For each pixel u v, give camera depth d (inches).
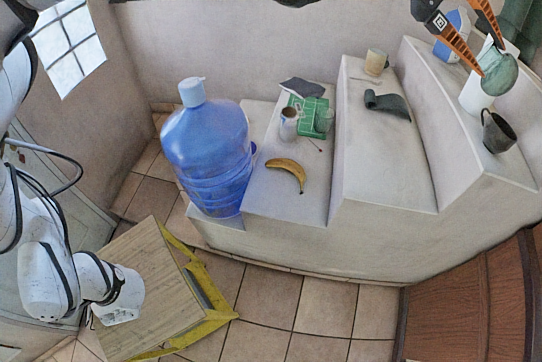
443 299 26.49
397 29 27.64
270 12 31.56
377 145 21.29
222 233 34.99
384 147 21.15
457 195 14.30
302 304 41.81
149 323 18.10
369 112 24.47
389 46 30.76
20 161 19.95
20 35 2.63
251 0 30.11
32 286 6.48
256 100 48.38
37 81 20.58
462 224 17.23
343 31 31.41
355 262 32.65
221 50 39.86
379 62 27.78
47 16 16.78
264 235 30.67
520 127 12.48
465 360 14.76
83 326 33.50
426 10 6.88
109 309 15.75
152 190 50.96
